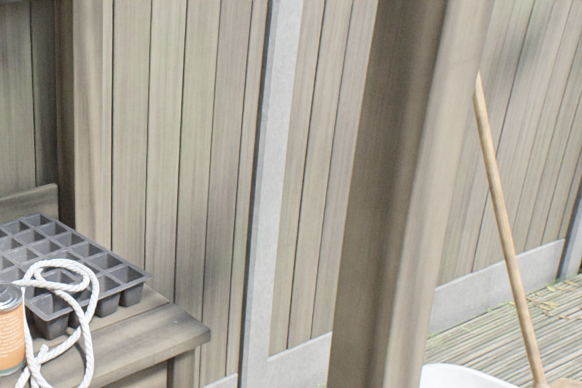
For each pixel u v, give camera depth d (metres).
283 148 1.689
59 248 1.166
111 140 1.445
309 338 2.020
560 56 2.240
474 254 2.360
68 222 1.348
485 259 2.396
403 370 0.773
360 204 0.742
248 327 1.829
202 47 1.491
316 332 2.029
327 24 1.673
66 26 1.212
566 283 2.604
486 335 2.298
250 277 1.779
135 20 1.379
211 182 1.630
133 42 1.392
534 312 2.421
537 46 2.157
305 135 1.757
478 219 2.302
